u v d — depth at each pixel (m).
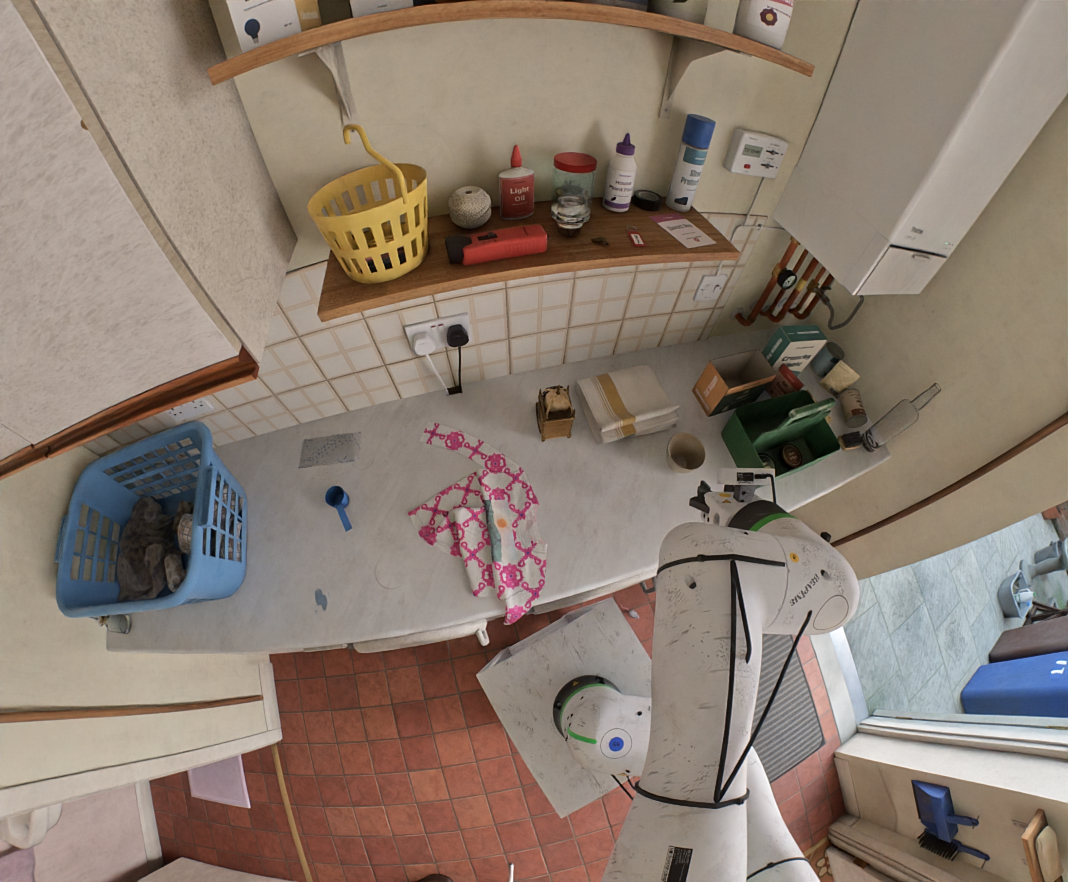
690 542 0.311
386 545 0.770
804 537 0.325
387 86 0.365
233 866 0.718
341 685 1.307
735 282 0.893
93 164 0.118
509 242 0.476
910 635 1.306
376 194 0.505
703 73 0.416
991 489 0.534
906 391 0.801
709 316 1.000
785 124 0.500
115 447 0.705
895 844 0.536
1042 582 1.242
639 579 0.992
